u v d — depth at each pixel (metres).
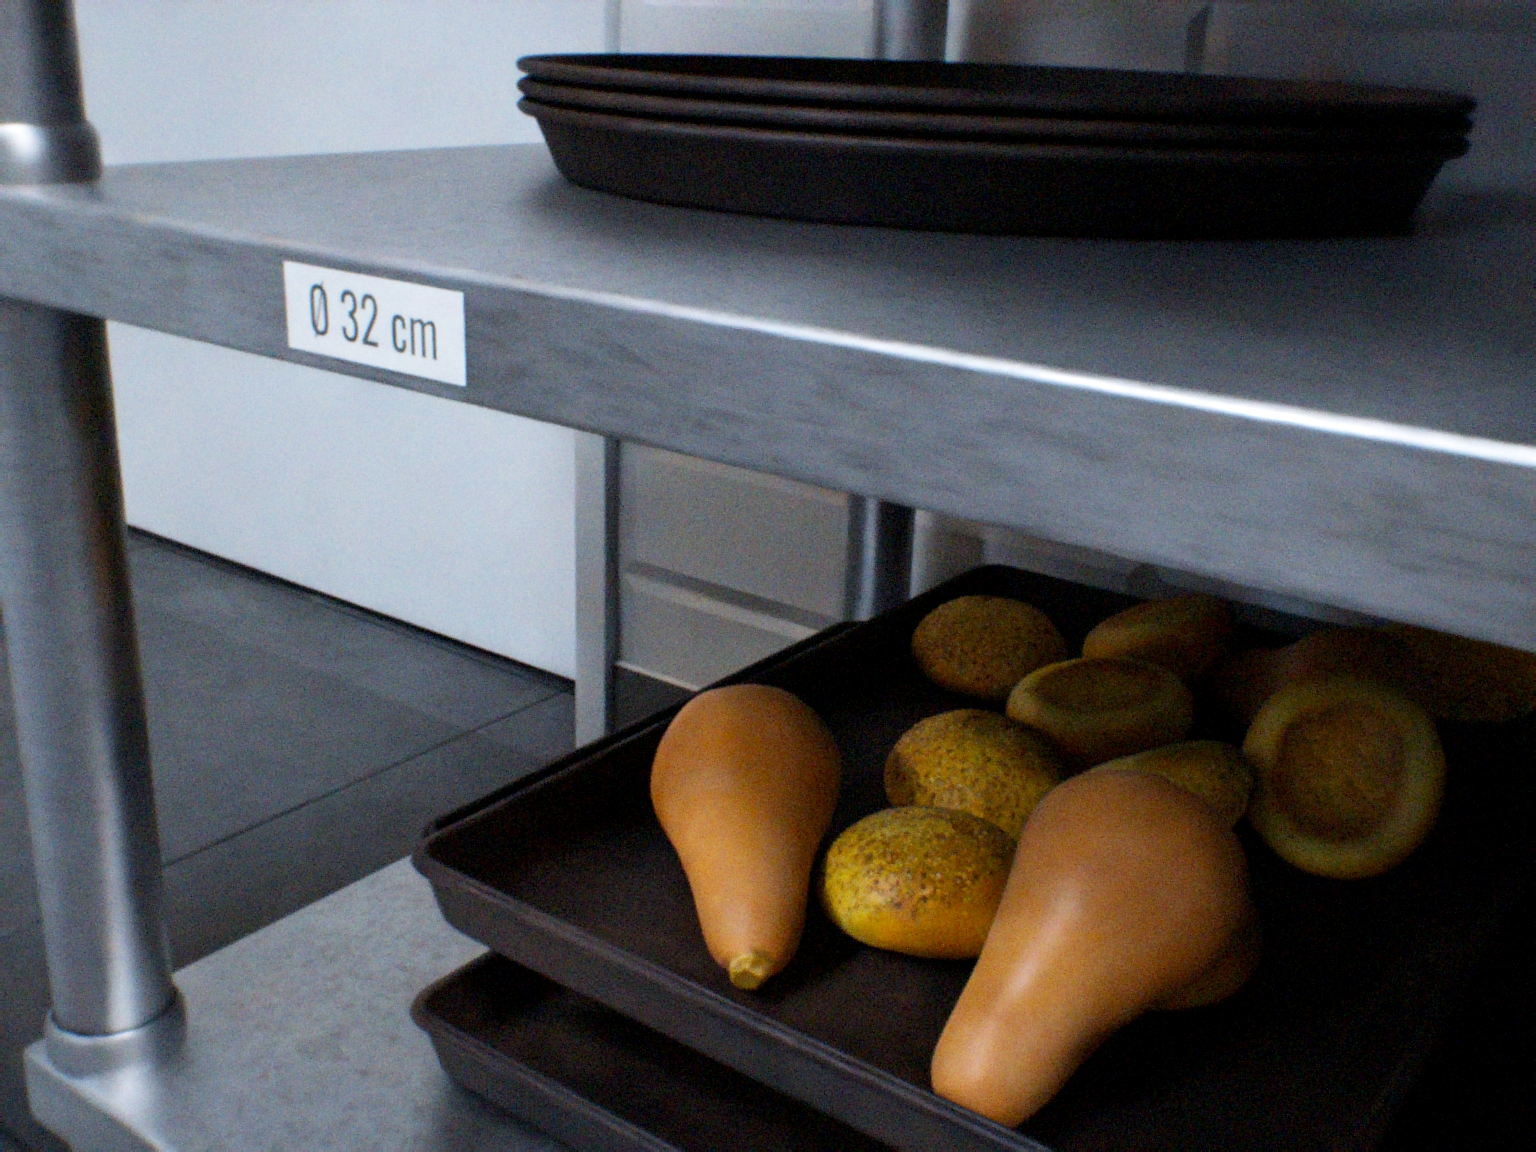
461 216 0.424
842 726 0.697
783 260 0.368
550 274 0.336
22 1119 0.830
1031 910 0.449
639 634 1.168
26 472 0.483
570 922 0.539
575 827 0.588
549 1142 0.528
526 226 0.409
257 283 0.381
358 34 1.346
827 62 0.694
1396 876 0.590
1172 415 0.252
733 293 0.322
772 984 0.509
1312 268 0.389
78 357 0.481
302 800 1.172
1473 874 0.593
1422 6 0.758
